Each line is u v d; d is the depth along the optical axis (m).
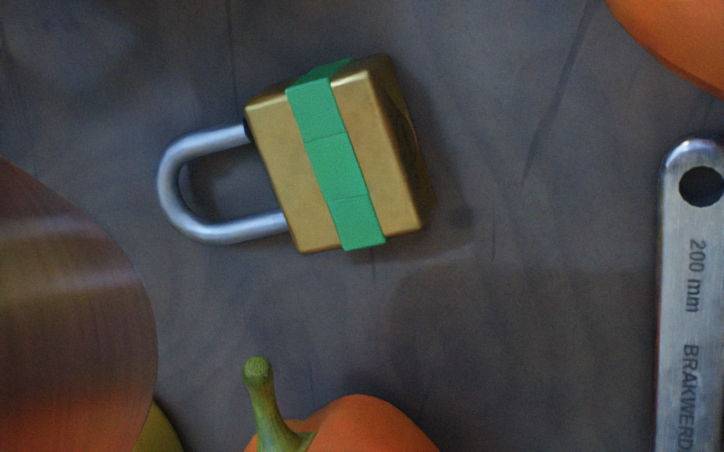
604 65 0.264
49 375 0.098
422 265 0.307
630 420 0.307
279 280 0.326
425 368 0.323
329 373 0.336
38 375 0.094
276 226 0.300
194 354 0.351
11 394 0.084
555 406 0.314
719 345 0.278
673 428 0.293
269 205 0.315
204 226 0.310
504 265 0.298
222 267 0.331
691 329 0.278
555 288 0.296
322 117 0.271
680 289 0.274
